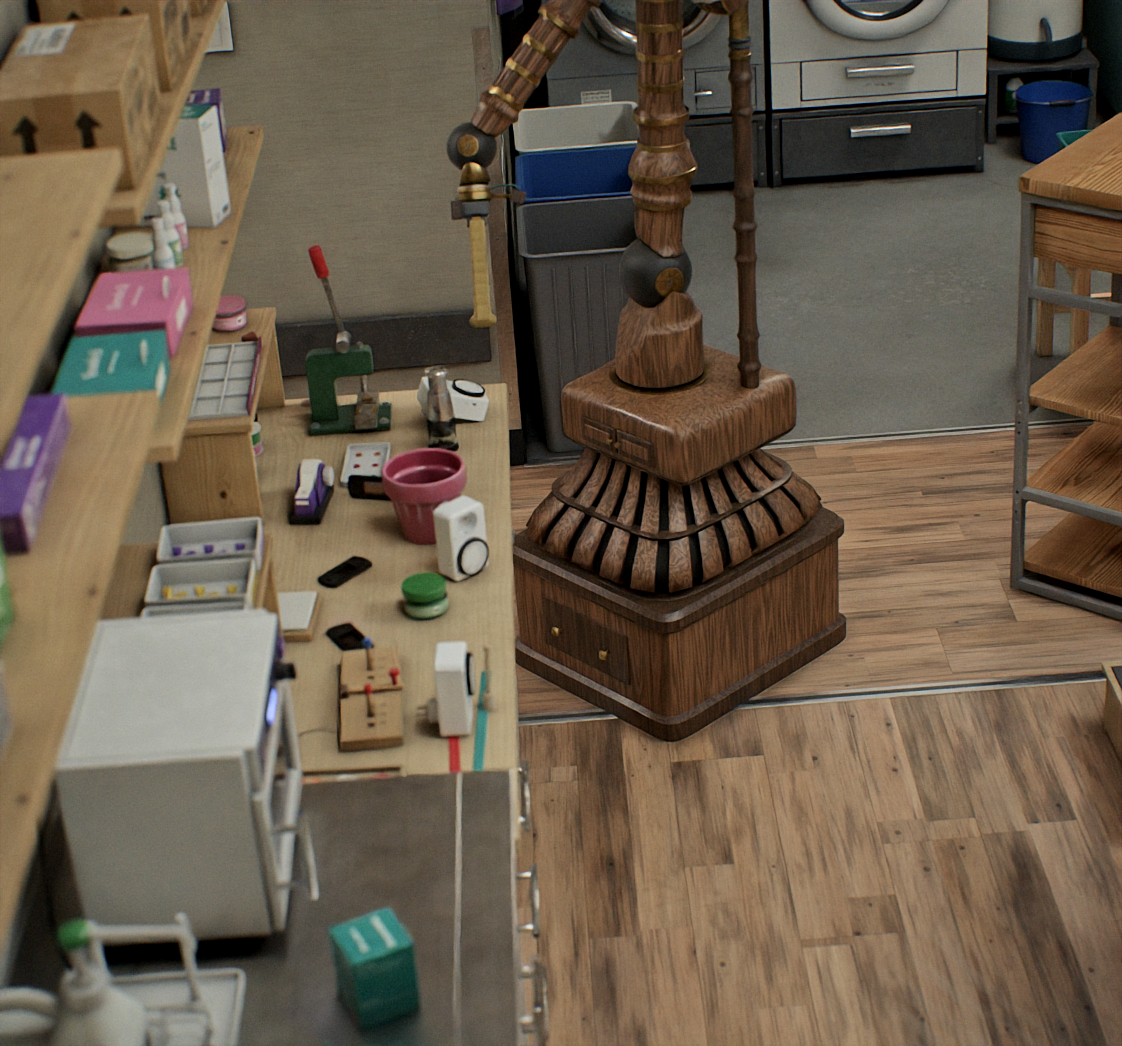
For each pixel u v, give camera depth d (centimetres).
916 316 642.3
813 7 711.1
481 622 352.6
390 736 321.9
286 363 558.3
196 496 383.3
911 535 528.2
